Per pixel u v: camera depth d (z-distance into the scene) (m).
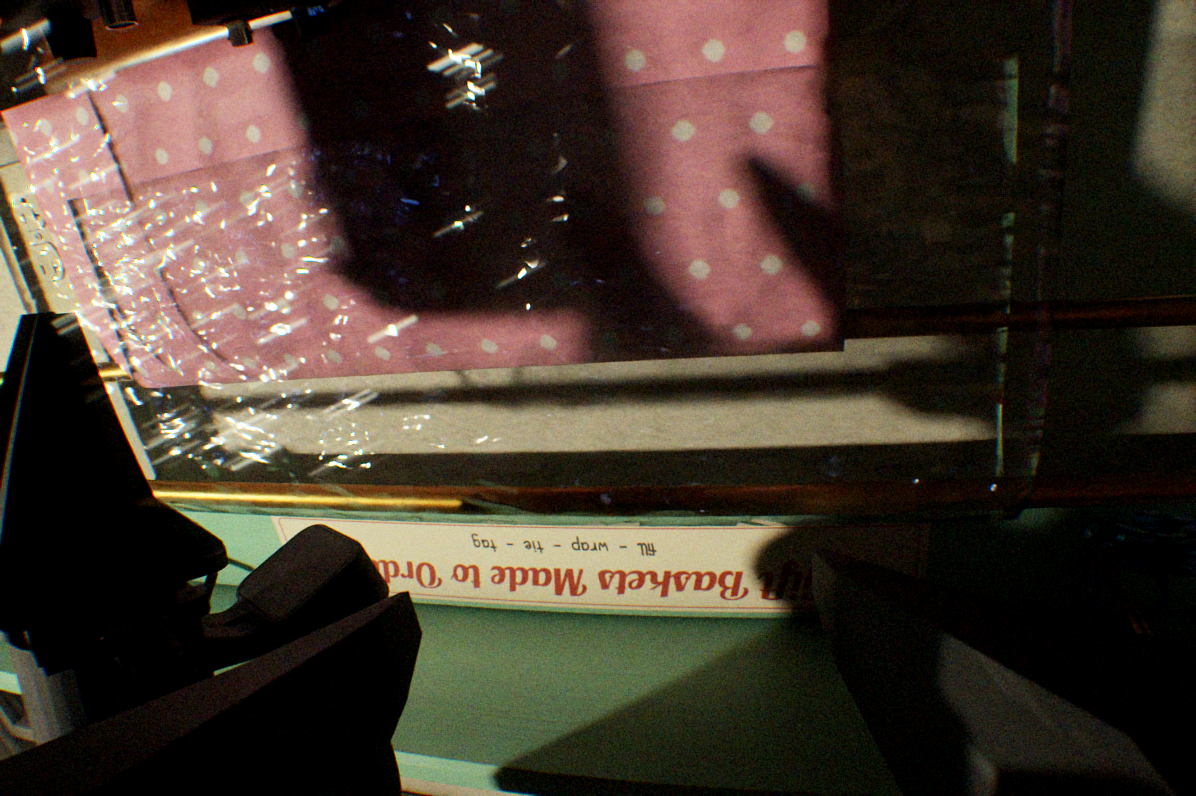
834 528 0.377
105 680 0.143
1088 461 0.433
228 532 0.486
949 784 0.076
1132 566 0.278
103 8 0.183
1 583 0.152
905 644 0.084
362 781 0.099
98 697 0.142
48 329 0.176
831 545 0.382
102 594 0.163
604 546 0.414
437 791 0.745
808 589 0.397
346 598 0.259
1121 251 0.376
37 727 0.187
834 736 0.328
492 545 0.432
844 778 0.305
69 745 0.066
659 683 0.380
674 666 0.391
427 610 0.465
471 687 0.394
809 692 0.357
